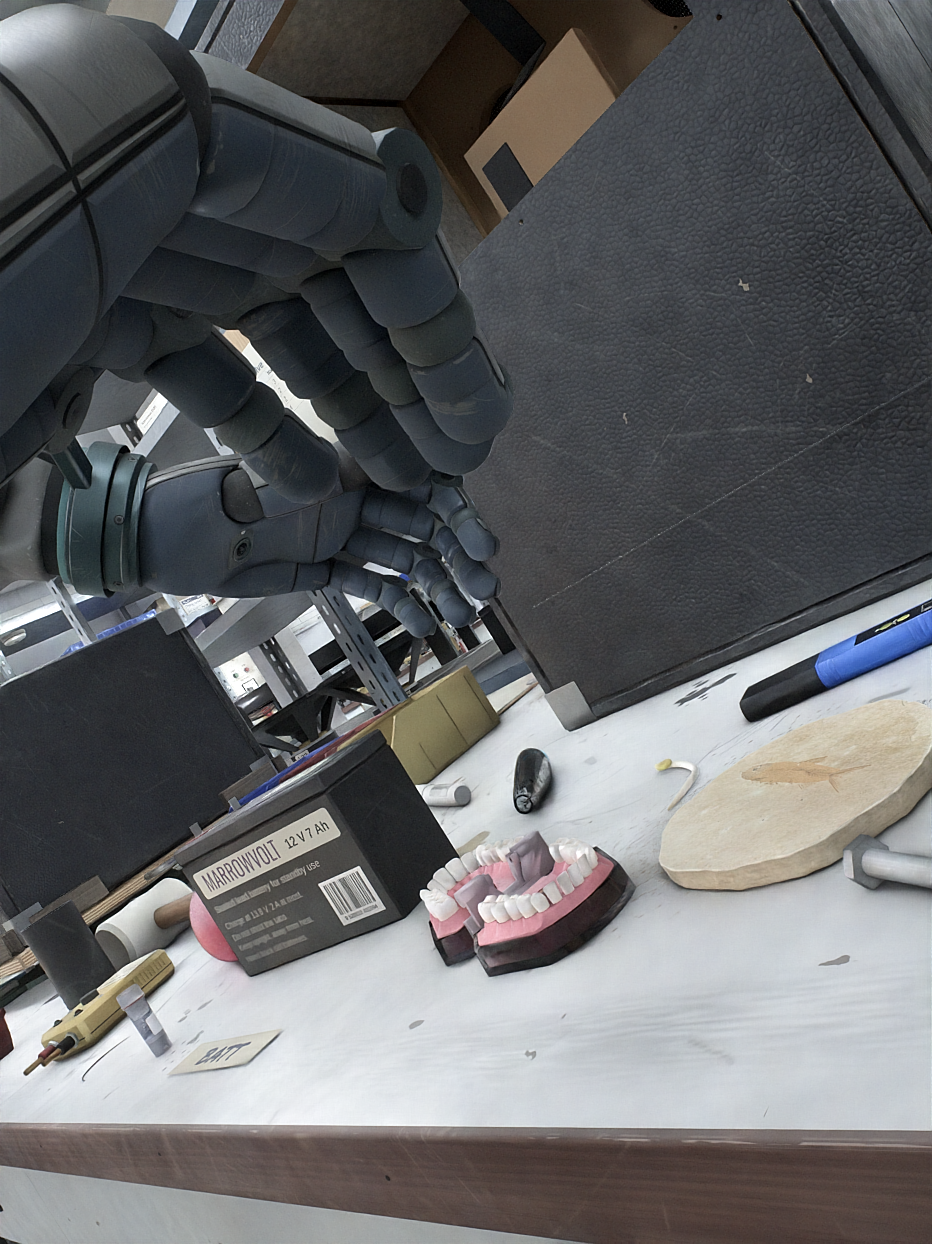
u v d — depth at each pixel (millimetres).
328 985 477
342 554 1755
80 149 74
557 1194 244
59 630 4886
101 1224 596
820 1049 209
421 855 539
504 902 355
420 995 387
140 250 83
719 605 617
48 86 73
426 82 895
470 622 420
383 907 515
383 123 870
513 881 413
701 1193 209
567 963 331
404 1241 338
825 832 286
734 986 253
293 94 99
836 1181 183
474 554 398
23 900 1118
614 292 578
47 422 154
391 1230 341
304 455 177
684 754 492
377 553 444
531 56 707
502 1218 266
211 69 90
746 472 571
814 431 537
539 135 659
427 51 842
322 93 809
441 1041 332
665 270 554
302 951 560
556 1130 238
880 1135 175
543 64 638
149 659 1338
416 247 116
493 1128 257
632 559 643
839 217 488
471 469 162
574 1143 231
